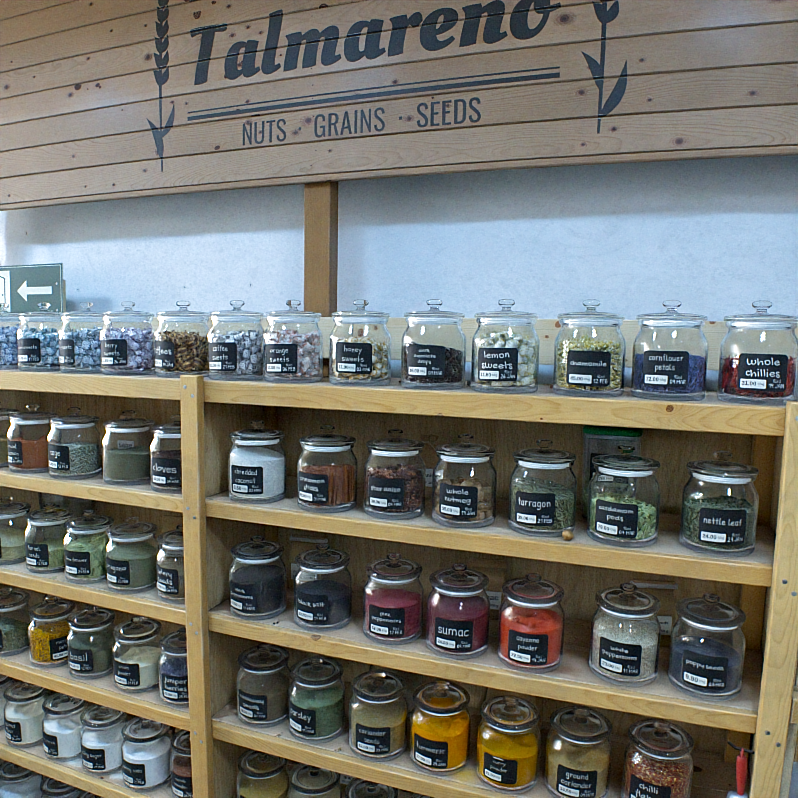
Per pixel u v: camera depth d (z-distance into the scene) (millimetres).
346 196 1599
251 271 1708
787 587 1015
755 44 1166
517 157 1334
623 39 1244
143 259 1825
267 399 1341
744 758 1063
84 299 1912
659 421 1086
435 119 1385
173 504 1447
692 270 1347
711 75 1196
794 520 1004
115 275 1864
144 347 1529
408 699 1593
